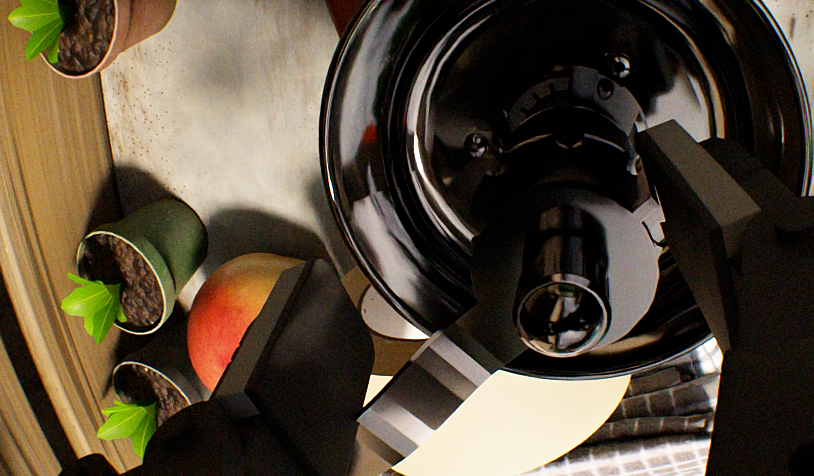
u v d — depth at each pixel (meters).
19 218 0.249
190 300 0.351
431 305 0.139
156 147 0.308
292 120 0.282
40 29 0.214
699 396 0.233
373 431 0.093
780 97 0.099
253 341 0.084
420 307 0.138
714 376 0.233
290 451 0.076
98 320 0.274
